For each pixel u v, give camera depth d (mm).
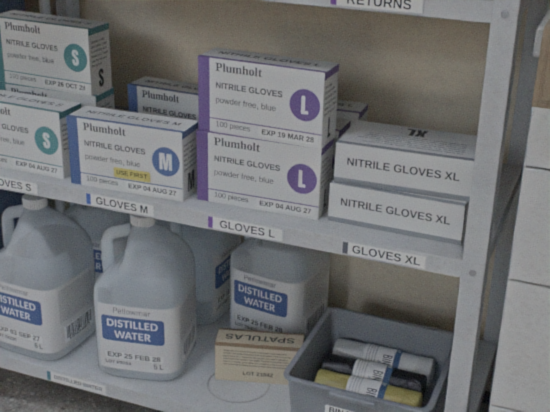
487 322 1855
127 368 1698
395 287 1947
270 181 1458
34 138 1581
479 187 1282
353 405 1532
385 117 1813
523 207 1154
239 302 1812
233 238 1898
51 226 1707
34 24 1625
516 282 1196
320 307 1849
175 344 1676
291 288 1743
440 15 1218
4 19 1648
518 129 1685
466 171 1352
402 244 1381
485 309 1887
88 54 1600
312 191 1438
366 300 1985
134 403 1691
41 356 1750
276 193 1463
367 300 1984
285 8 1806
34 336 1736
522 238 1169
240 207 1495
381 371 1657
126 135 1498
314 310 1823
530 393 1248
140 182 1524
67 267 1716
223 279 1887
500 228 1482
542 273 1177
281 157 1435
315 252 1768
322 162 1423
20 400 1859
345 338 1783
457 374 1407
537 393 1244
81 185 1565
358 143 1404
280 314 1772
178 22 1905
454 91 1742
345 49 1791
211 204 1503
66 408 1838
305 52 1825
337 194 1430
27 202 1702
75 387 1733
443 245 1381
